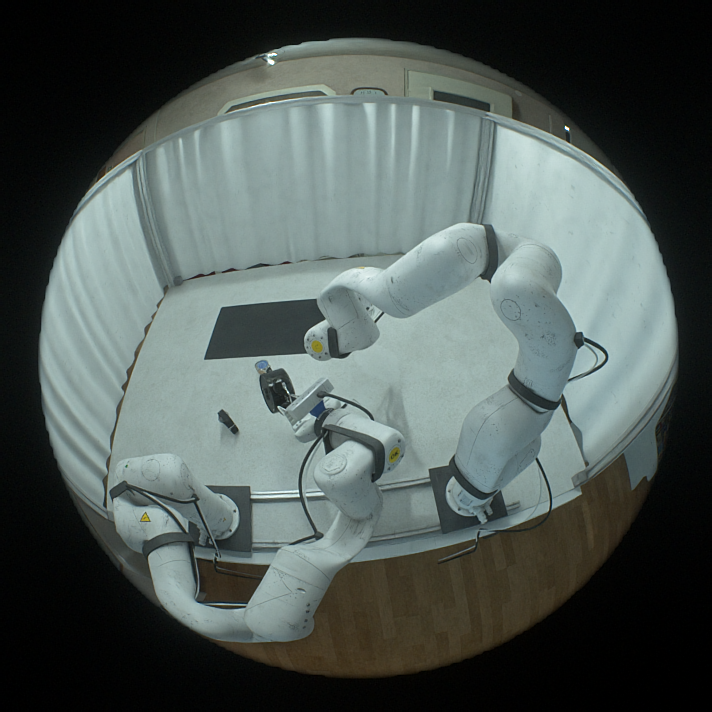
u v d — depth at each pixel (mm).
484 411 393
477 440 398
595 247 653
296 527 679
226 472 768
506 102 1570
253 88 1456
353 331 590
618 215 487
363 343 596
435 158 1124
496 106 1637
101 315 806
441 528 652
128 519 337
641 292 483
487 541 1383
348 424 507
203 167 1001
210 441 828
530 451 460
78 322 644
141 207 1015
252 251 1376
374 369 1006
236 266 1402
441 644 949
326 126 973
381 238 1427
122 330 972
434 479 737
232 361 1030
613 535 1139
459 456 462
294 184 1156
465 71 1392
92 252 697
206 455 797
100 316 803
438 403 919
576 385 845
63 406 524
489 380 972
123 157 2570
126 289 994
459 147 1067
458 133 1011
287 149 1023
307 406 538
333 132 990
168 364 1021
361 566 1336
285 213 1240
